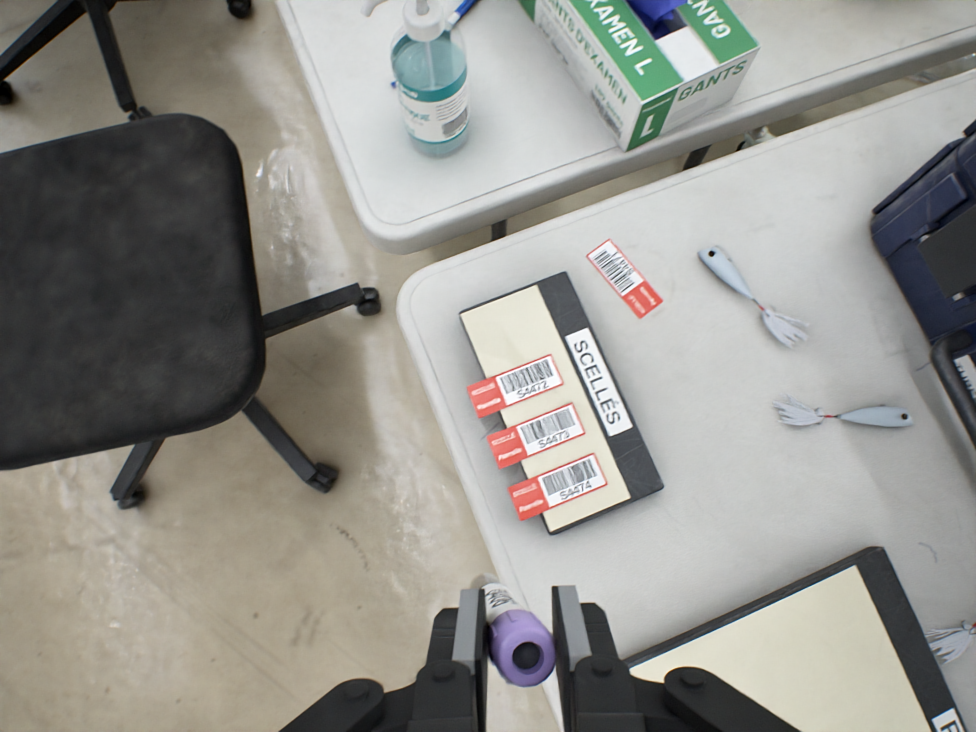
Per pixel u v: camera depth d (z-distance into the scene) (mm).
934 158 493
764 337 568
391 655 1210
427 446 1293
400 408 1309
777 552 530
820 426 551
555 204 1401
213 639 1217
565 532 534
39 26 1379
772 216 593
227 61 1485
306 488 1277
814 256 584
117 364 825
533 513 515
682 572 527
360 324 1347
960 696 504
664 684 134
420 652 1211
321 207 1403
